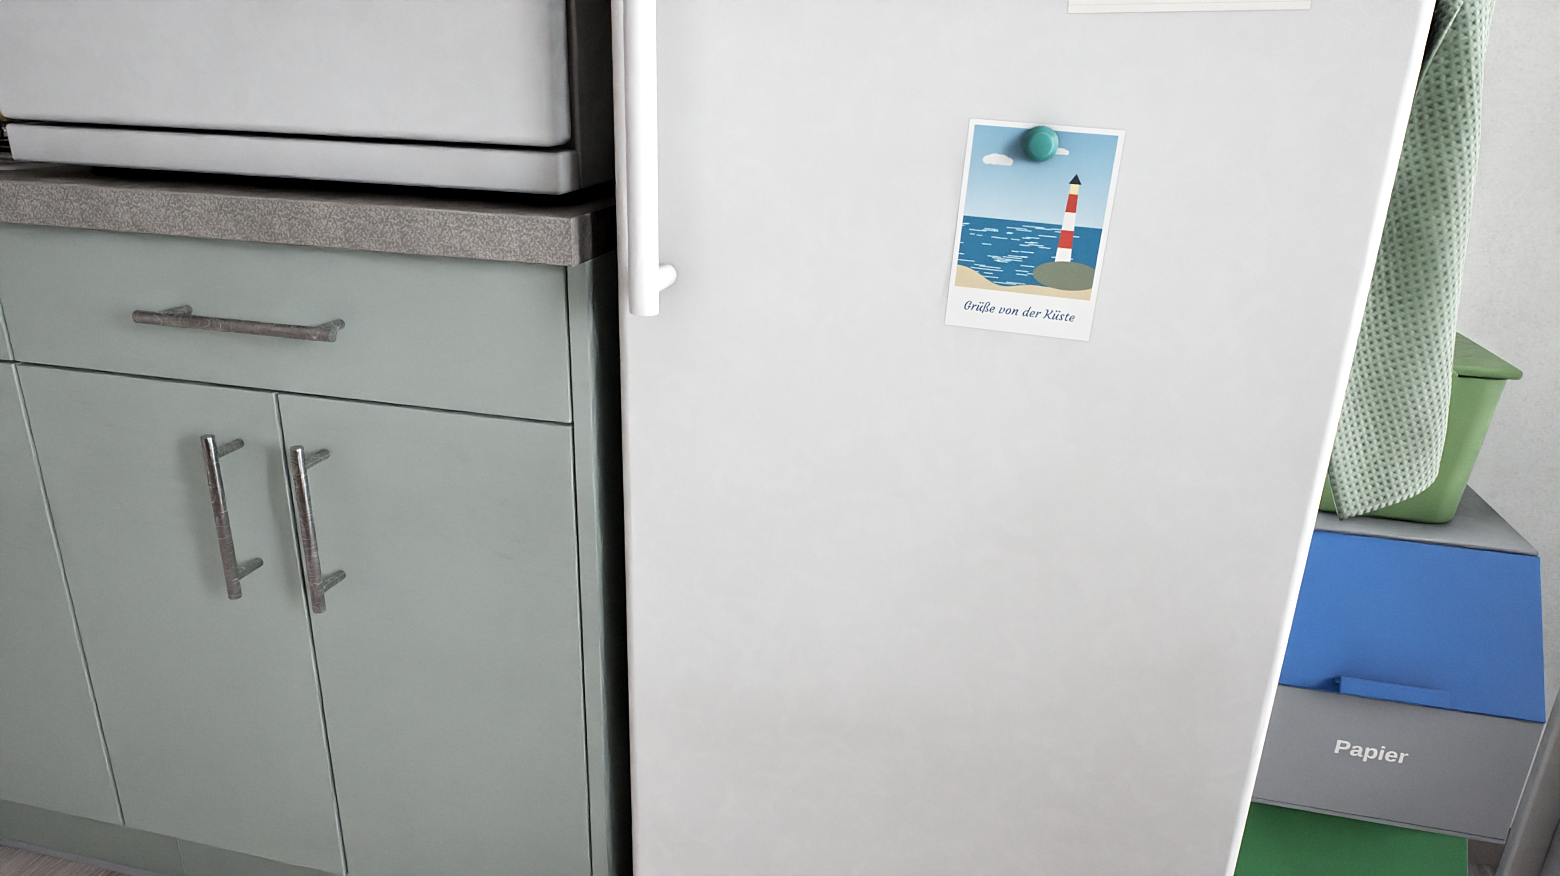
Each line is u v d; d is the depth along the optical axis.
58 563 1.086
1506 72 1.127
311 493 0.975
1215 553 0.768
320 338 0.863
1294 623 1.060
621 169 0.779
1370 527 1.088
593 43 0.855
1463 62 0.716
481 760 1.037
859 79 0.716
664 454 0.850
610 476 0.935
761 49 0.725
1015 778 0.874
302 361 0.928
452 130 0.821
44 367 1.003
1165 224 0.701
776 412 0.814
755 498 0.844
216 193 0.865
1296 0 0.639
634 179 0.715
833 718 0.897
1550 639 1.317
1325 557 1.073
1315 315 0.697
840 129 0.730
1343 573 1.066
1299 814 1.158
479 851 1.081
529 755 1.020
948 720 0.871
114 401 0.994
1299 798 1.086
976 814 0.896
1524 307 1.199
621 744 1.045
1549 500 1.262
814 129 0.734
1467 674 1.019
